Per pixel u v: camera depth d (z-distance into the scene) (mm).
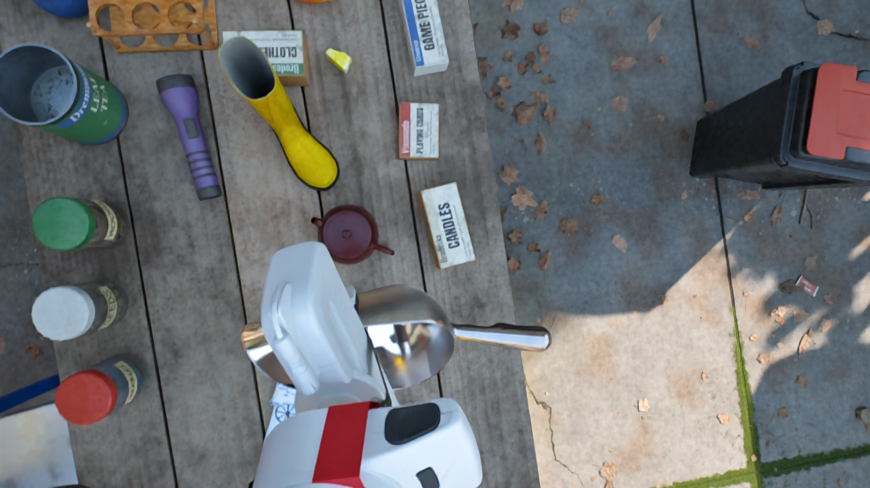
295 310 285
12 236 1500
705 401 1724
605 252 1681
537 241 1658
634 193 1688
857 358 1778
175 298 779
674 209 1702
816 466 1769
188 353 782
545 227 1659
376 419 274
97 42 763
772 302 1743
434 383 821
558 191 1662
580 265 1673
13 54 636
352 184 803
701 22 1701
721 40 1709
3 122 1493
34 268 1508
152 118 772
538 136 1645
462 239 776
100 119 703
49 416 861
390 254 763
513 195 1634
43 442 861
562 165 1662
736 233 1726
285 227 794
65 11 721
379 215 808
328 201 800
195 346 783
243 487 794
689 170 1705
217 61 780
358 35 800
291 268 308
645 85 1685
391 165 809
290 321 280
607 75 1672
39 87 697
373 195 807
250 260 789
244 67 641
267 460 268
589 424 1685
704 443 1726
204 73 783
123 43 765
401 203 811
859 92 1210
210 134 781
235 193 786
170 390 781
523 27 1642
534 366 1663
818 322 1761
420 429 263
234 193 785
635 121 1684
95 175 765
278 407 789
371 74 803
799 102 1250
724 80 1713
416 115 789
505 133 1641
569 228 1660
